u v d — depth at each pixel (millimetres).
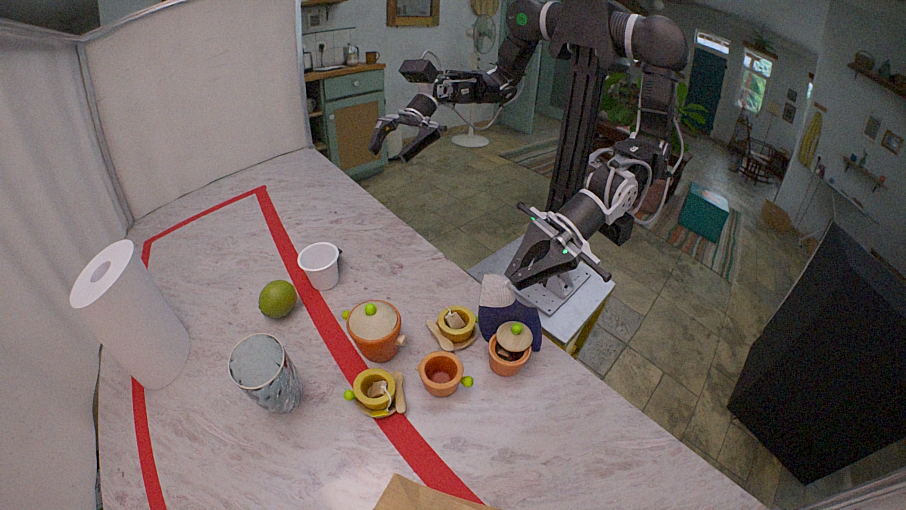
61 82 233
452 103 681
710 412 954
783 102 3524
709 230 1962
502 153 2934
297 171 917
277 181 865
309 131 1043
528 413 375
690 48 4816
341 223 694
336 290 535
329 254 549
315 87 1831
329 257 553
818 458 445
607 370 1193
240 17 648
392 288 546
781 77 3292
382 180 2426
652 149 452
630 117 2095
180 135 714
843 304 438
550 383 411
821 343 523
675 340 1292
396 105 2736
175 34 516
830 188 1689
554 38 527
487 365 435
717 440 839
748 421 829
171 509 180
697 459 284
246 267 564
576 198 400
